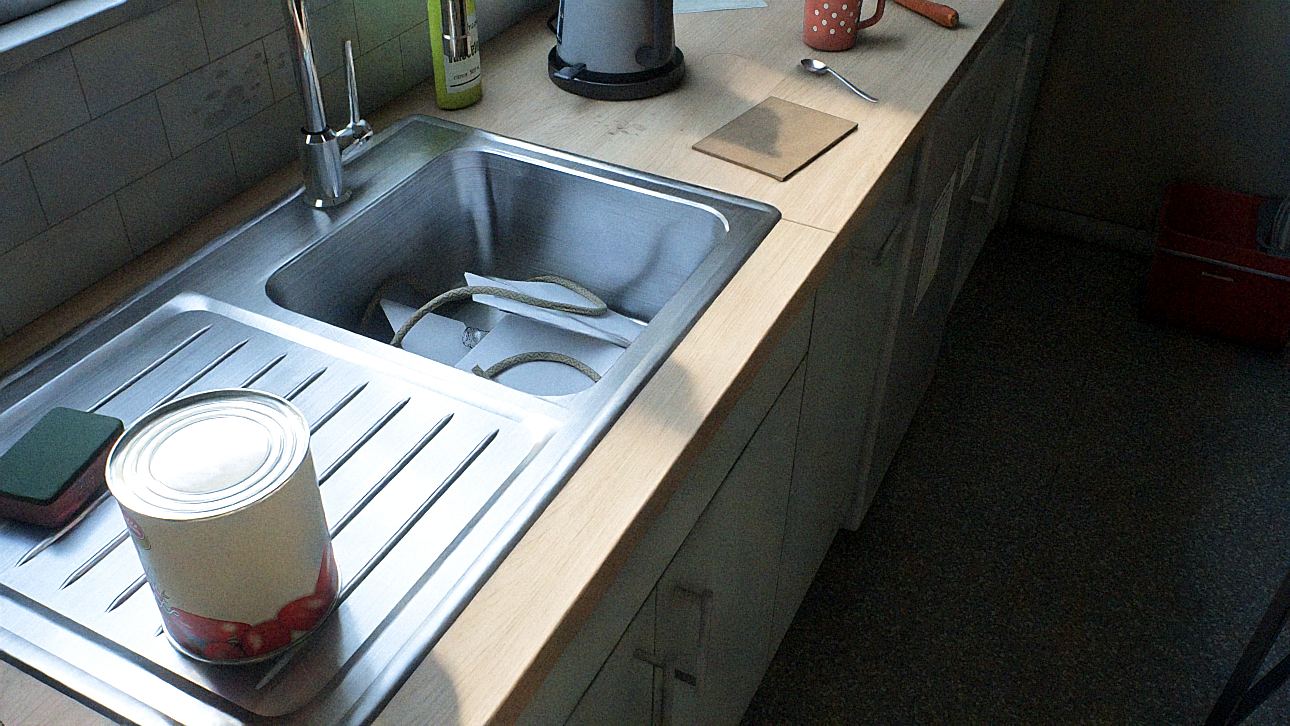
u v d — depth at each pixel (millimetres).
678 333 1036
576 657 891
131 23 1040
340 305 1207
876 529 2101
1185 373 2492
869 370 1738
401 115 1390
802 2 1721
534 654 754
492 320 1343
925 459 2255
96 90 1027
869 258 1368
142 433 723
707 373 996
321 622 770
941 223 1852
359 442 918
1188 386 2456
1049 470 2236
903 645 1891
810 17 1555
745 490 1238
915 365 2081
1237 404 2410
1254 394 2438
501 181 1335
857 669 1850
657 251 1282
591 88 1426
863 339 1615
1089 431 2332
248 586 707
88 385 974
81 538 834
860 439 1856
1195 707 1804
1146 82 2650
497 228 1373
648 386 980
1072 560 2048
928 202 1678
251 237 1156
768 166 1293
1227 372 2497
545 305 1218
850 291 1434
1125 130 2732
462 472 896
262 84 1212
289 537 711
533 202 1328
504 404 955
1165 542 2088
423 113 1396
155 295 1072
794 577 1676
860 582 1998
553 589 798
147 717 706
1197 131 2658
